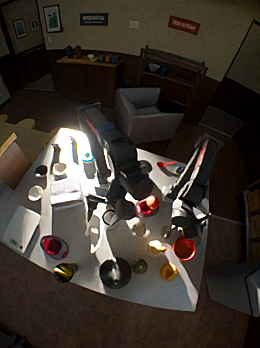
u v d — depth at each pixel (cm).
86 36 166.1
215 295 102.6
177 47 152.5
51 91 277.7
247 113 288.8
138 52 175.6
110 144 32.2
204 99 207.5
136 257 60.6
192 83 174.7
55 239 59.0
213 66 156.3
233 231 153.4
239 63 203.9
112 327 93.2
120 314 101.0
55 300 100.2
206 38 127.3
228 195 181.3
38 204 67.9
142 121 138.7
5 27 151.4
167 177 85.1
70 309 98.0
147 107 187.1
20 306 89.1
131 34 153.2
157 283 54.8
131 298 50.6
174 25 126.2
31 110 236.3
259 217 130.5
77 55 177.7
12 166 63.9
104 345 81.9
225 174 201.1
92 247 58.1
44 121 220.8
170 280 54.2
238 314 97.6
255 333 73.1
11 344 56.1
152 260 60.4
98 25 147.2
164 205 75.6
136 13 124.8
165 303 49.9
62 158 84.4
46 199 70.0
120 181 35.6
